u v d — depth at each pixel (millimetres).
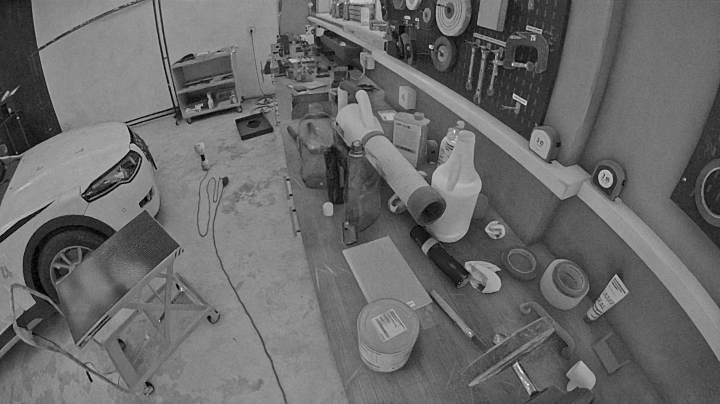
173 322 1375
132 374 966
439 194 632
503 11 565
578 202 602
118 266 939
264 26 3647
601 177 485
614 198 467
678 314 329
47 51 2067
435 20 858
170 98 3679
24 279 743
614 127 466
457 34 777
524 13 535
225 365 1233
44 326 1002
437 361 496
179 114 3894
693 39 230
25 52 1759
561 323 539
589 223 576
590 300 577
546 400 263
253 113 3755
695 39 226
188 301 1509
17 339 648
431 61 983
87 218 1132
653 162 388
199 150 2482
